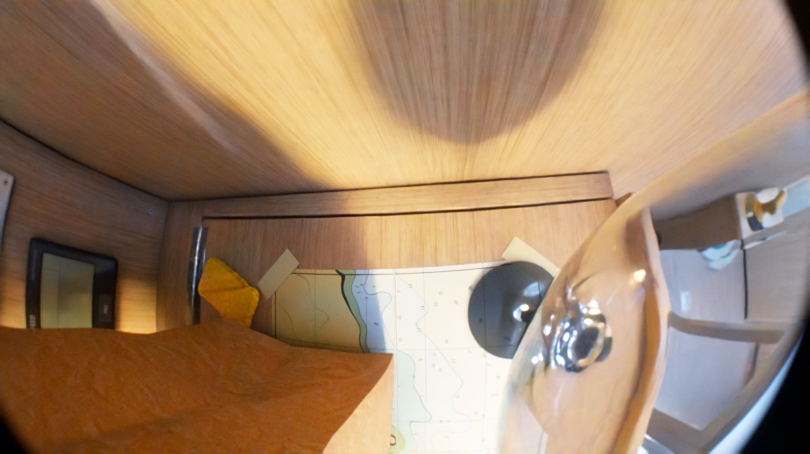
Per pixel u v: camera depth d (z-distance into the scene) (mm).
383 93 101
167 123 112
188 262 230
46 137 97
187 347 118
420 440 129
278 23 66
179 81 84
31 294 70
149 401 58
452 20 66
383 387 106
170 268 235
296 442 54
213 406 77
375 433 93
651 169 151
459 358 147
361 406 84
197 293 213
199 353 121
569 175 174
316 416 75
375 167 171
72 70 56
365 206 202
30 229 86
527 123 114
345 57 82
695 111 73
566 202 169
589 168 159
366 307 175
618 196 226
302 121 120
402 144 141
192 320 204
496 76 87
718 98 56
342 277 187
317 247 200
